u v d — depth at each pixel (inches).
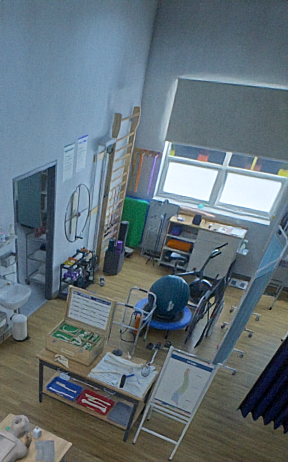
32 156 174.30
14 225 185.11
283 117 211.17
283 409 155.91
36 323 236.24
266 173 239.18
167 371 144.57
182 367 140.49
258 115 216.00
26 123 161.52
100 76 192.90
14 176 169.61
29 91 154.92
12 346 219.79
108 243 289.45
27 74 150.00
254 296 166.93
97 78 191.43
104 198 253.92
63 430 177.91
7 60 138.71
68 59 166.75
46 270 240.11
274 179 239.52
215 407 191.39
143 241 302.54
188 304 252.96
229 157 242.86
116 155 246.03
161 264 292.59
